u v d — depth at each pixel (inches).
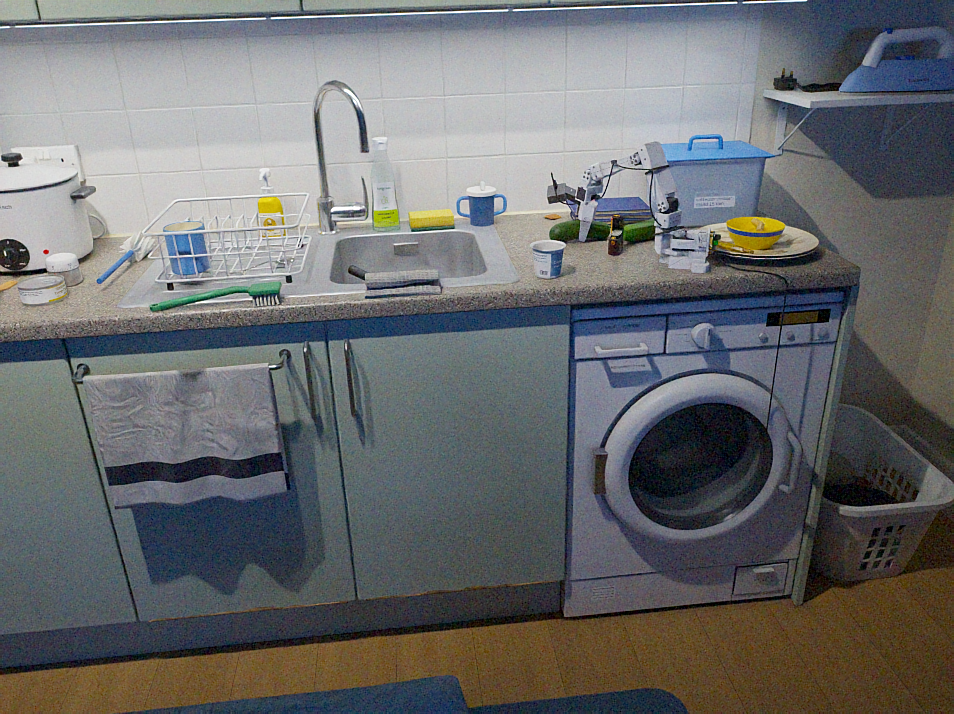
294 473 67.22
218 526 68.55
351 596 73.24
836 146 84.33
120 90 74.17
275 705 29.17
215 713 28.92
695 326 66.16
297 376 63.59
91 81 73.59
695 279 63.20
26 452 63.70
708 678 71.79
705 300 65.78
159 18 63.02
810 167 84.96
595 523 73.83
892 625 77.04
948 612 78.41
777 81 79.10
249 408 61.21
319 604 73.13
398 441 67.06
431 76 76.71
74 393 62.14
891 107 83.08
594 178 68.54
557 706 28.84
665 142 81.86
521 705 28.92
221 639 76.80
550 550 73.60
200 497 63.93
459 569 73.34
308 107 76.63
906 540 80.29
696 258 64.95
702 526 73.51
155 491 63.43
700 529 73.45
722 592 79.24
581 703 28.93
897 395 98.33
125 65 73.36
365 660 74.90
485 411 66.80
